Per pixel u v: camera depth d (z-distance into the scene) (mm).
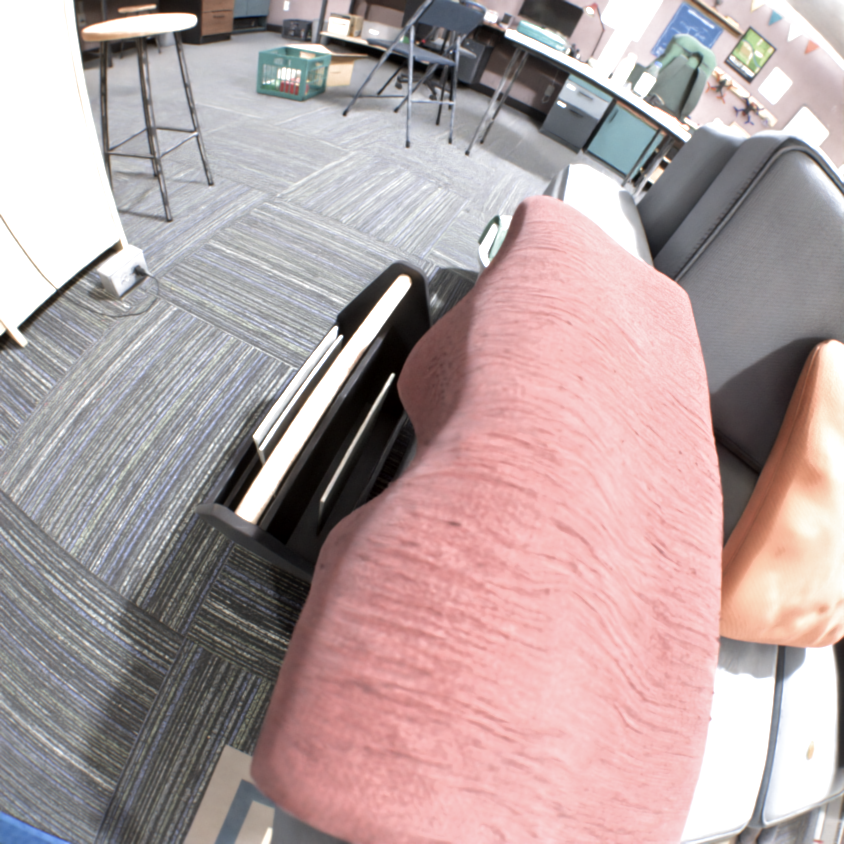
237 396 744
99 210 643
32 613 404
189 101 742
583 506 136
